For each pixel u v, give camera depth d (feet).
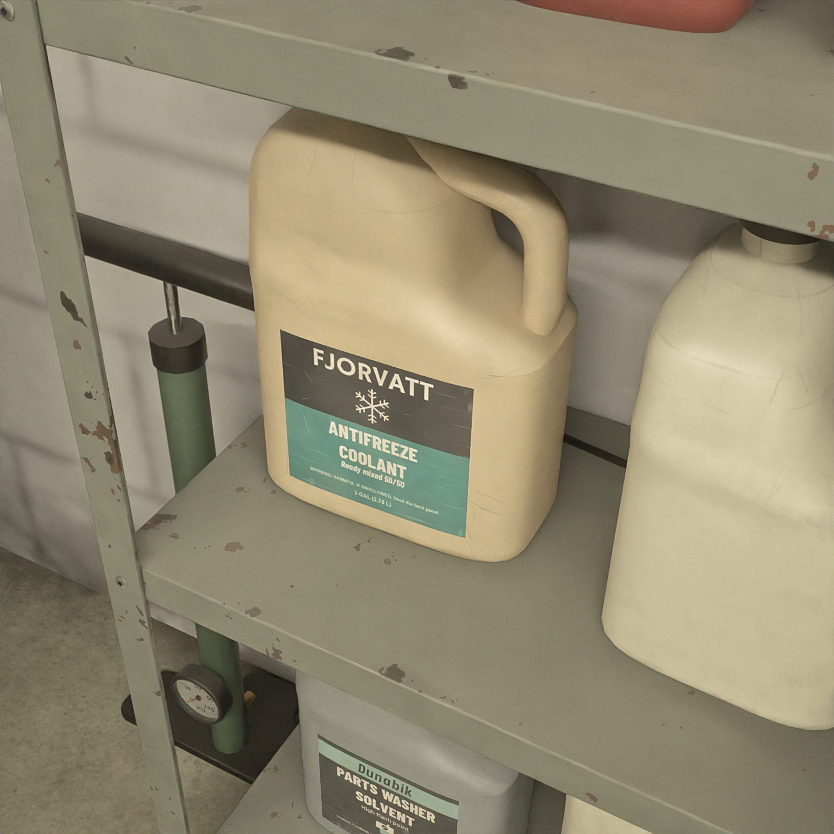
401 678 2.166
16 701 4.123
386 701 2.205
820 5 1.611
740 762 2.033
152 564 2.386
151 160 3.116
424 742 2.822
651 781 2.000
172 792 2.854
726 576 1.931
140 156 3.128
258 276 2.199
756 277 1.781
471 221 2.106
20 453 4.259
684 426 1.815
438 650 2.220
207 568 2.380
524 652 2.220
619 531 2.067
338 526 2.484
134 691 2.659
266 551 2.421
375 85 1.464
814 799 1.978
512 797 2.909
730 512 1.855
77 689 4.169
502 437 2.159
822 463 1.794
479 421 2.145
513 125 1.399
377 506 2.388
